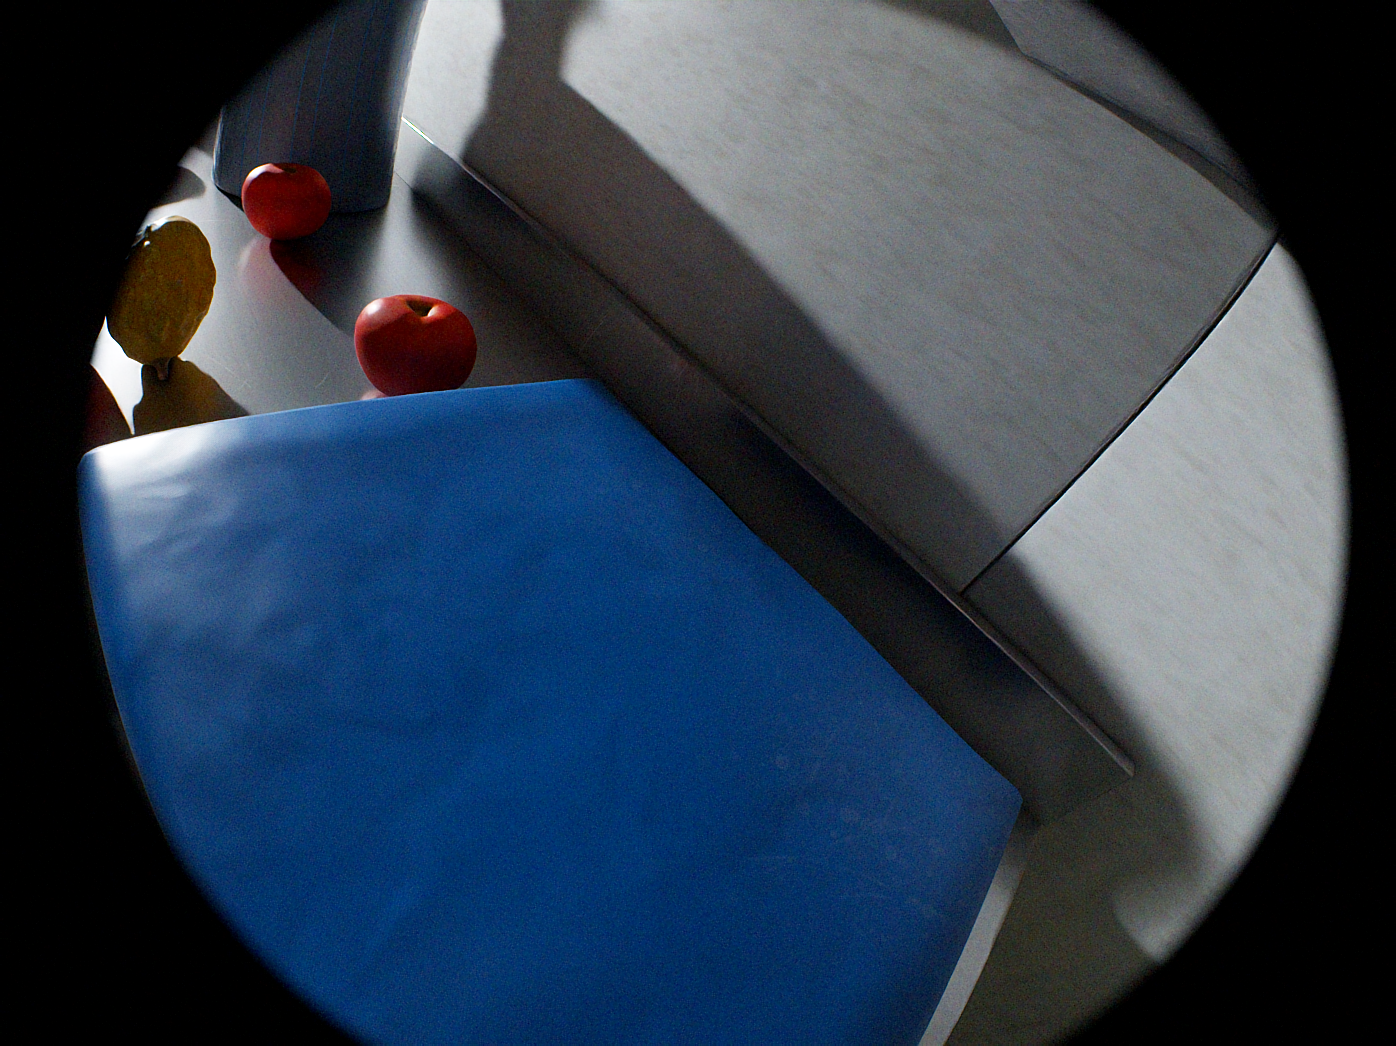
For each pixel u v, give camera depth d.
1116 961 0.269
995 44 0.217
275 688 0.125
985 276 0.249
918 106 0.247
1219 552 0.211
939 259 0.261
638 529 0.223
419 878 0.112
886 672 0.226
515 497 0.211
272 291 0.331
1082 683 0.261
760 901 0.137
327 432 0.191
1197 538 0.216
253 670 0.125
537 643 0.169
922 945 0.146
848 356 0.304
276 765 0.115
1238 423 0.197
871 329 0.292
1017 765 0.277
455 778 0.132
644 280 0.389
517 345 0.406
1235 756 0.218
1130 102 0.178
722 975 0.120
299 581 0.148
